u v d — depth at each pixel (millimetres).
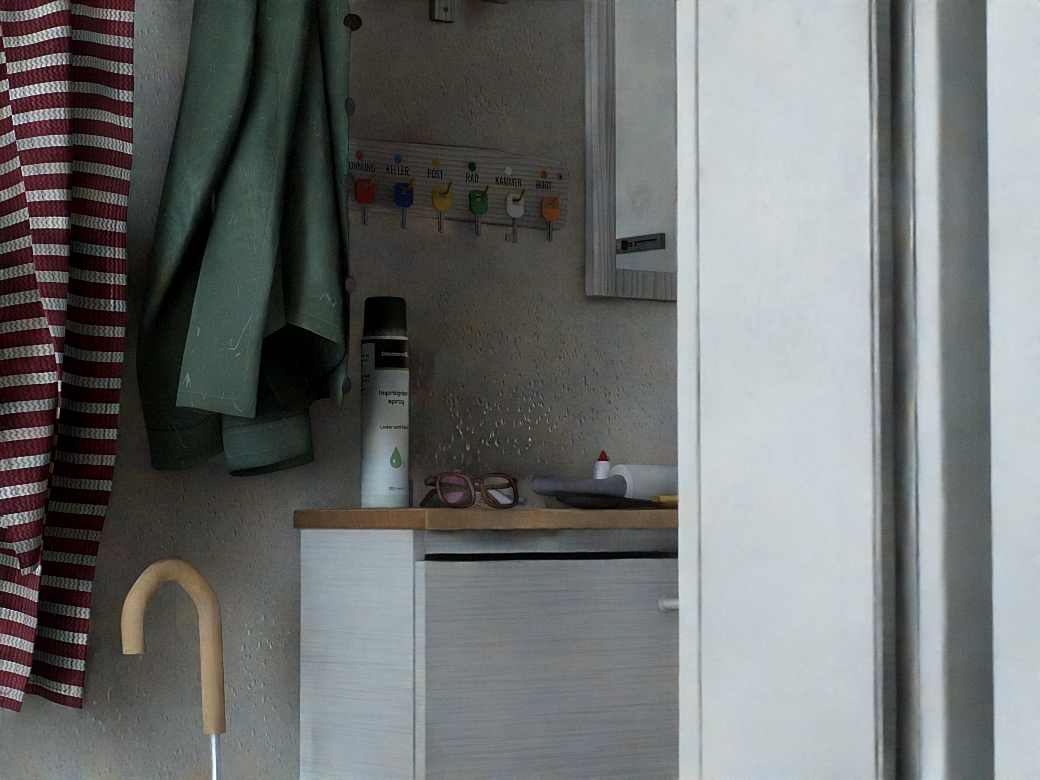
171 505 2828
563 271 3185
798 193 1152
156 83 2838
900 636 1115
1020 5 1058
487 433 3102
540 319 3159
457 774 2754
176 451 2723
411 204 3007
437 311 3063
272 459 2747
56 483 2626
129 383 2802
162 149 2839
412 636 2748
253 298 2632
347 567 2843
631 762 2904
